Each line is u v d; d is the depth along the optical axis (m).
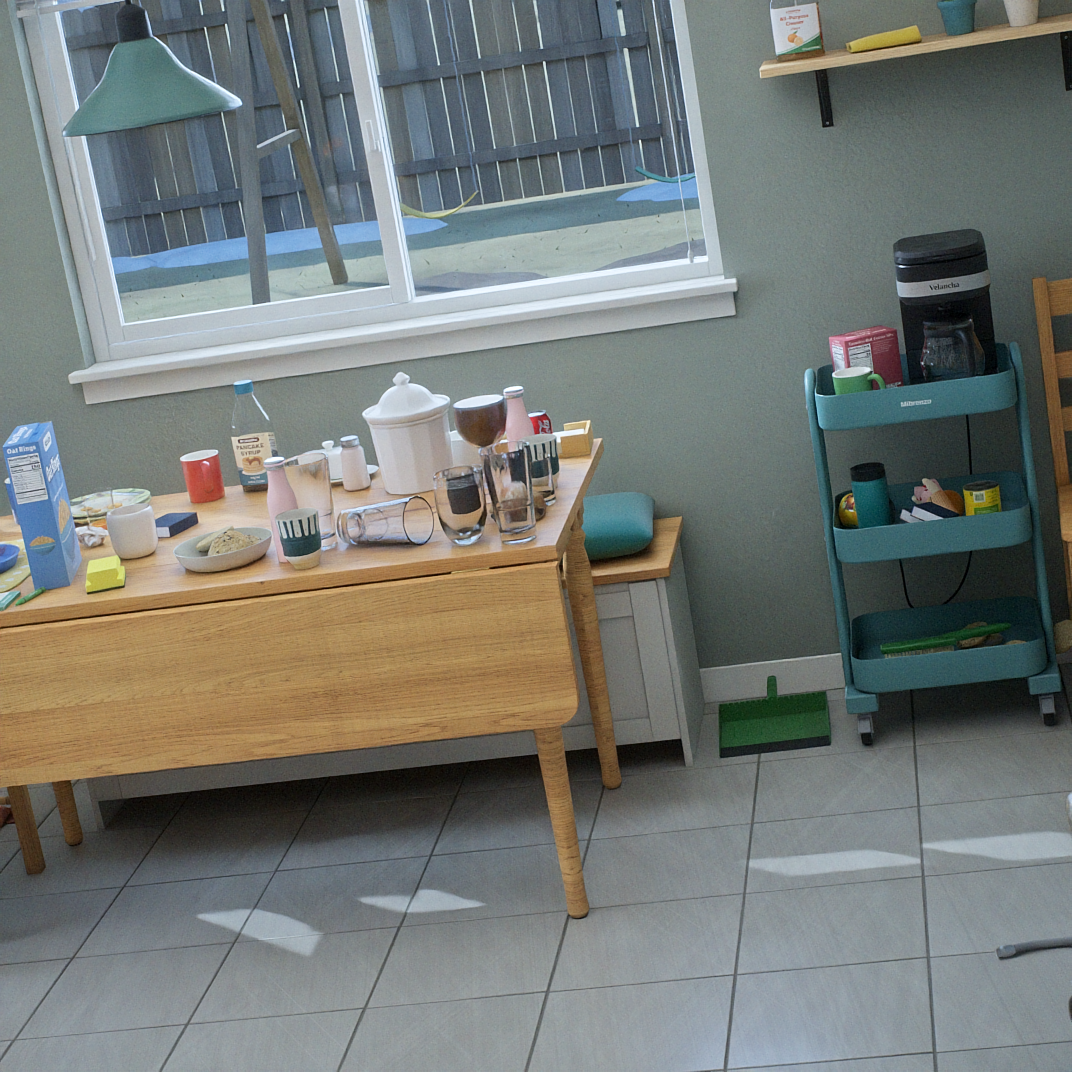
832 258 5.133
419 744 5.122
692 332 5.218
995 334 5.131
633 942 4.260
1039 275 5.084
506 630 4.158
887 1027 3.795
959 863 4.359
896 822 4.591
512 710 4.198
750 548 5.337
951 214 5.073
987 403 4.762
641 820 4.817
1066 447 5.179
